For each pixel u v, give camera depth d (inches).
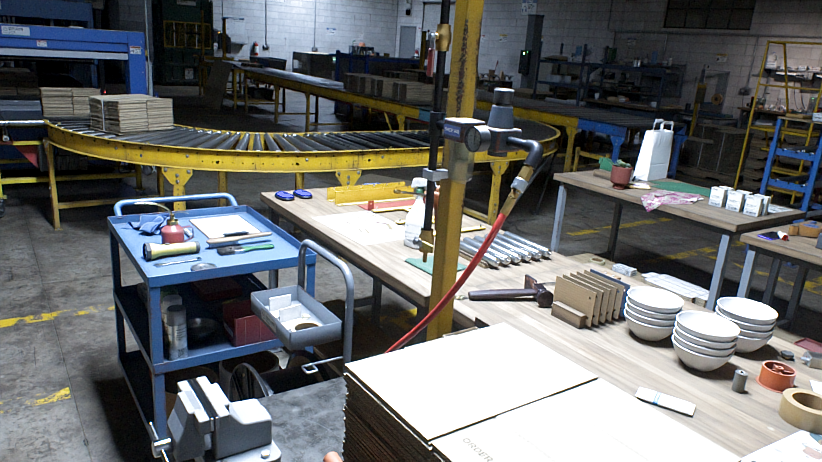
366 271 93.71
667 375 61.88
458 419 34.09
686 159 372.27
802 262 120.12
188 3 667.73
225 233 102.60
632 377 61.01
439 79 58.47
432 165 60.86
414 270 87.53
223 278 115.11
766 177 216.50
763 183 217.55
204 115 472.54
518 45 688.07
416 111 309.85
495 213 214.84
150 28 707.82
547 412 35.37
